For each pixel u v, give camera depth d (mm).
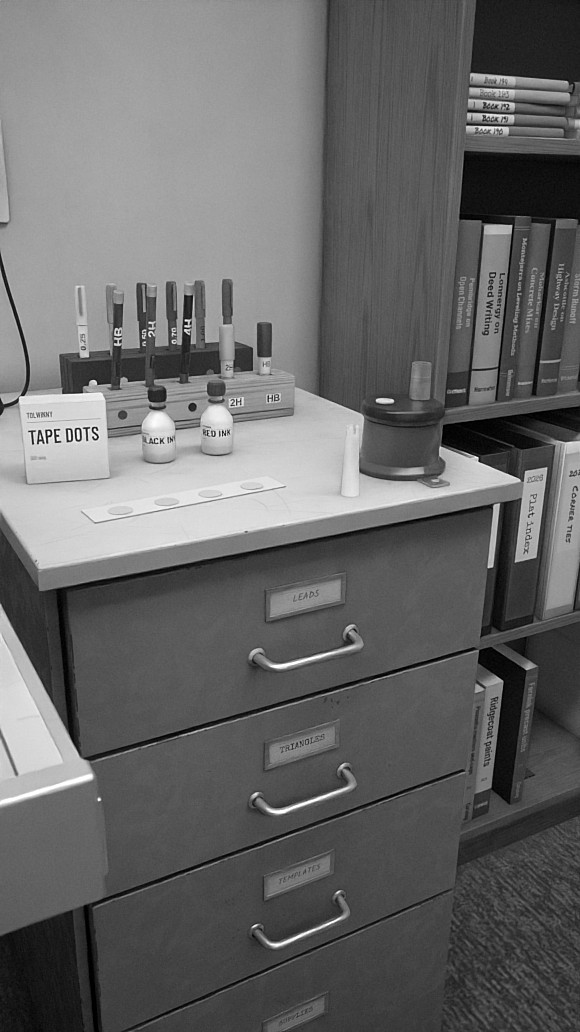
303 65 1253
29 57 1086
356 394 1323
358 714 882
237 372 1090
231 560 753
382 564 834
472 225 1117
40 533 721
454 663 926
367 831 945
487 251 1143
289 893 917
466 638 922
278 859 894
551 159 1331
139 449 948
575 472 1343
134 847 800
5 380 1195
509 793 1553
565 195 1527
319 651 831
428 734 942
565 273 1215
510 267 1173
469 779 1475
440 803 988
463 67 1024
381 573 837
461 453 1265
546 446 1297
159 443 892
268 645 800
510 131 1142
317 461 917
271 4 1205
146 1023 881
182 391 1012
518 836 1596
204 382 1034
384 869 978
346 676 858
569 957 1362
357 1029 1048
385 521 803
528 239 1168
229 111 1224
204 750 803
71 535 718
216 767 817
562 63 1437
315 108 1282
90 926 818
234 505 789
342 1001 1017
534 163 1474
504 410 1229
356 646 811
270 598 784
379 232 1208
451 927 1413
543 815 1612
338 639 838
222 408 922
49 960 1000
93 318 1225
